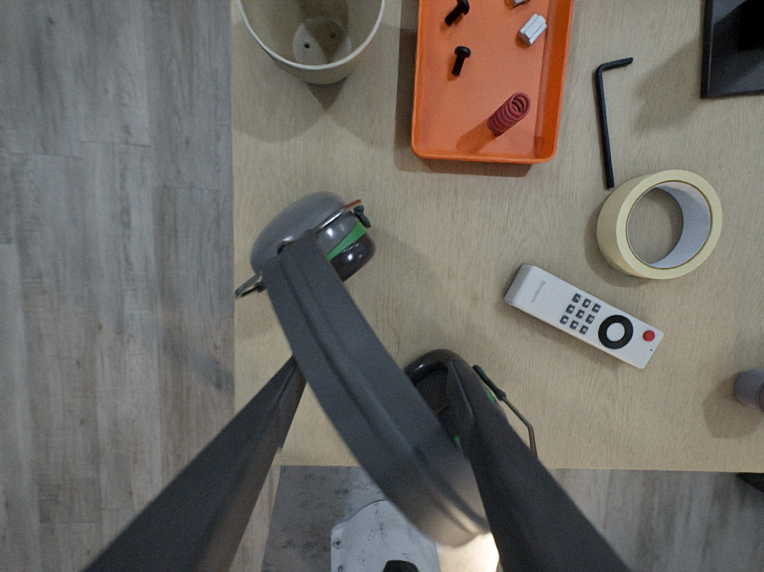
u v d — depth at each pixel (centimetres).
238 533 7.3
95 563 5.5
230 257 102.4
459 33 28.2
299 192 29.5
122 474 109.5
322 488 51.1
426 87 28.6
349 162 29.4
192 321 104.3
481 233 30.8
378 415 10.3
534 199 30.6
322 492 51.2
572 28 28.9
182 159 98.2
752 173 31.3
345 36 27.7
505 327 32.0
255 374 31.4
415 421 10.4
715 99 30.3
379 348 10.9
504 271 31.3
